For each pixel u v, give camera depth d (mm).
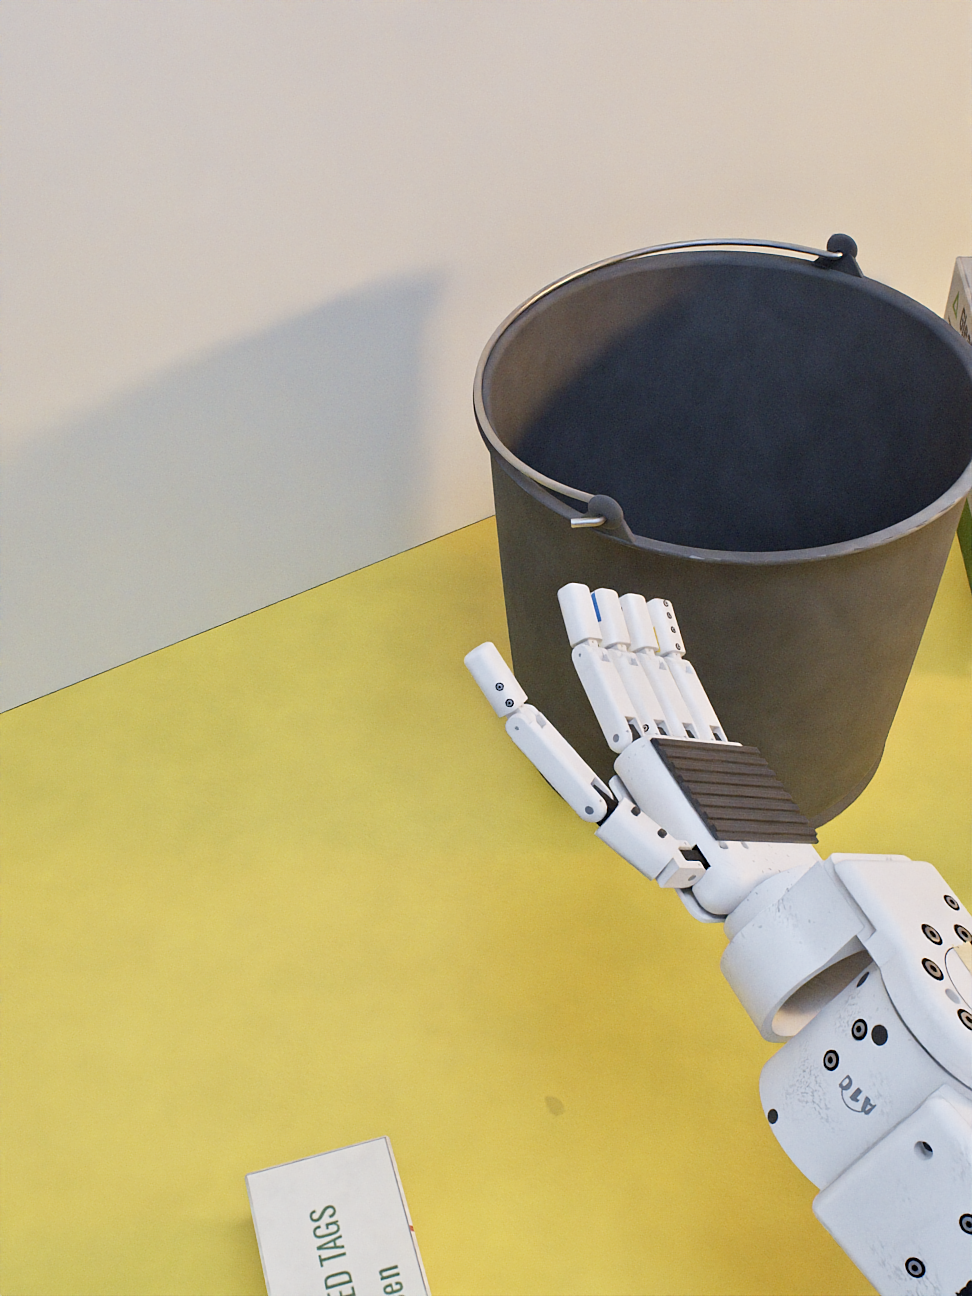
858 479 1102
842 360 1064
